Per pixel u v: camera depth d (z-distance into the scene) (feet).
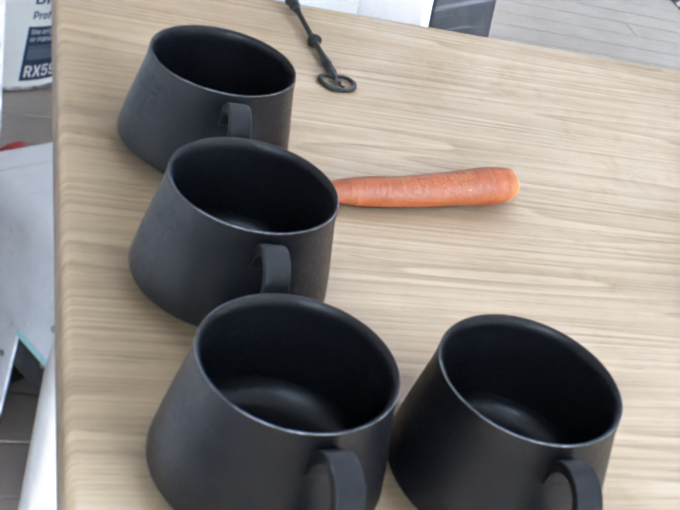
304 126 2.981
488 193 2.861
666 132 3.669
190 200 2.383
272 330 1.990
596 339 2.576
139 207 2.464
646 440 2.329
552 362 2.141
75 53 2.934
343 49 3.447
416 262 2.613
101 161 2.565
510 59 3.779
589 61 3.980
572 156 3.316
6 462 4.979
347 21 3.631
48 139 7.135
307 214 2.386
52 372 3.627
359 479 1.656
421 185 2.772
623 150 3.456
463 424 1.874
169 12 3.297
